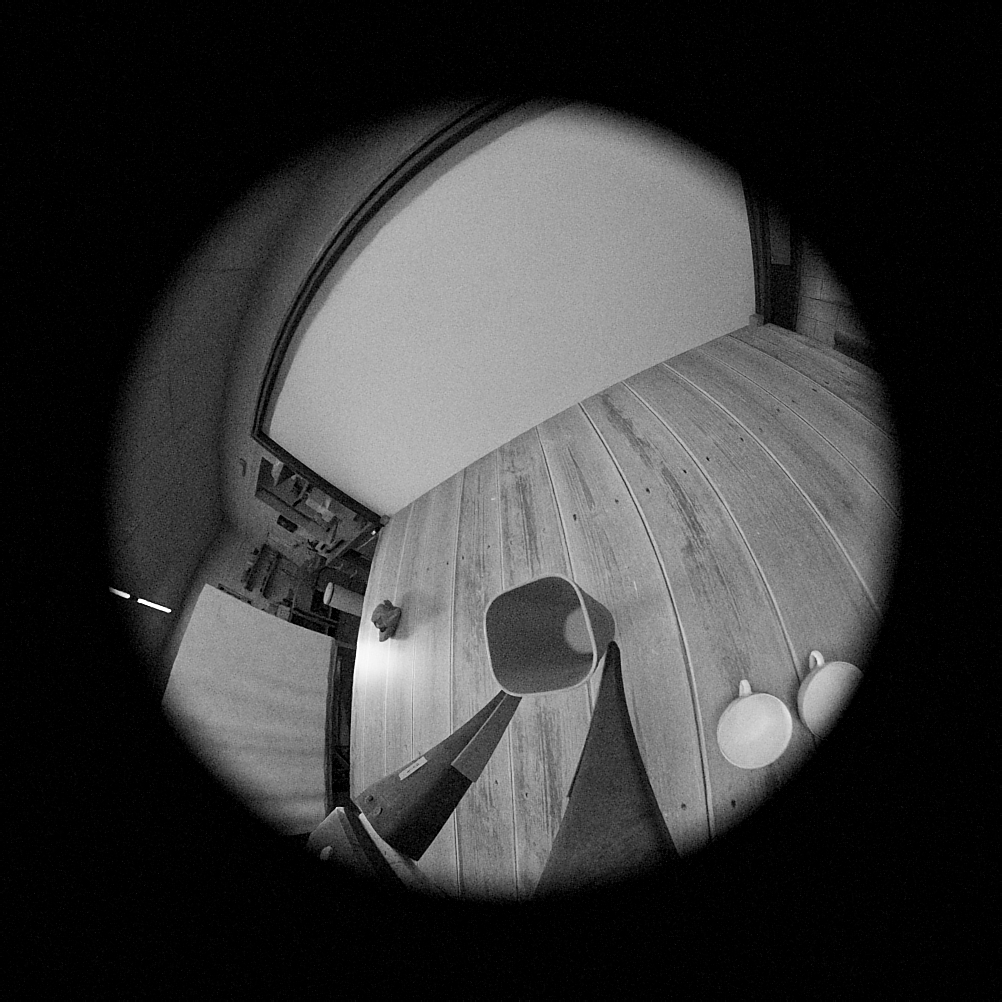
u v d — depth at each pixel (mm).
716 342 410
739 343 350
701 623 219
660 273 319
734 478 276
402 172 135
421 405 644
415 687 443
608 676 77
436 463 827
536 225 273
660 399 468
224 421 1084
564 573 414
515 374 589
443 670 434
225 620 528
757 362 296
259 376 979
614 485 445
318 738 572
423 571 675
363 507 984
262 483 2041
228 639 500
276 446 648
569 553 431
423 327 464
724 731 104
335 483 866
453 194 206
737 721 103
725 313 344
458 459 819
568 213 243
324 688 810
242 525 2186
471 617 481
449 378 587
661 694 198
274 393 497
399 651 546
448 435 738
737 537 237
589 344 512
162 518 590
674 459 379
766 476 230
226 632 507
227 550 1982
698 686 171
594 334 488
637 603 303
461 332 487
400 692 456
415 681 454
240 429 1209
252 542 2475
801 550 147
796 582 138
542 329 487
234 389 945
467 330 484
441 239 291
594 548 404
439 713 366
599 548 398
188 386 493
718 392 359
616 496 429
